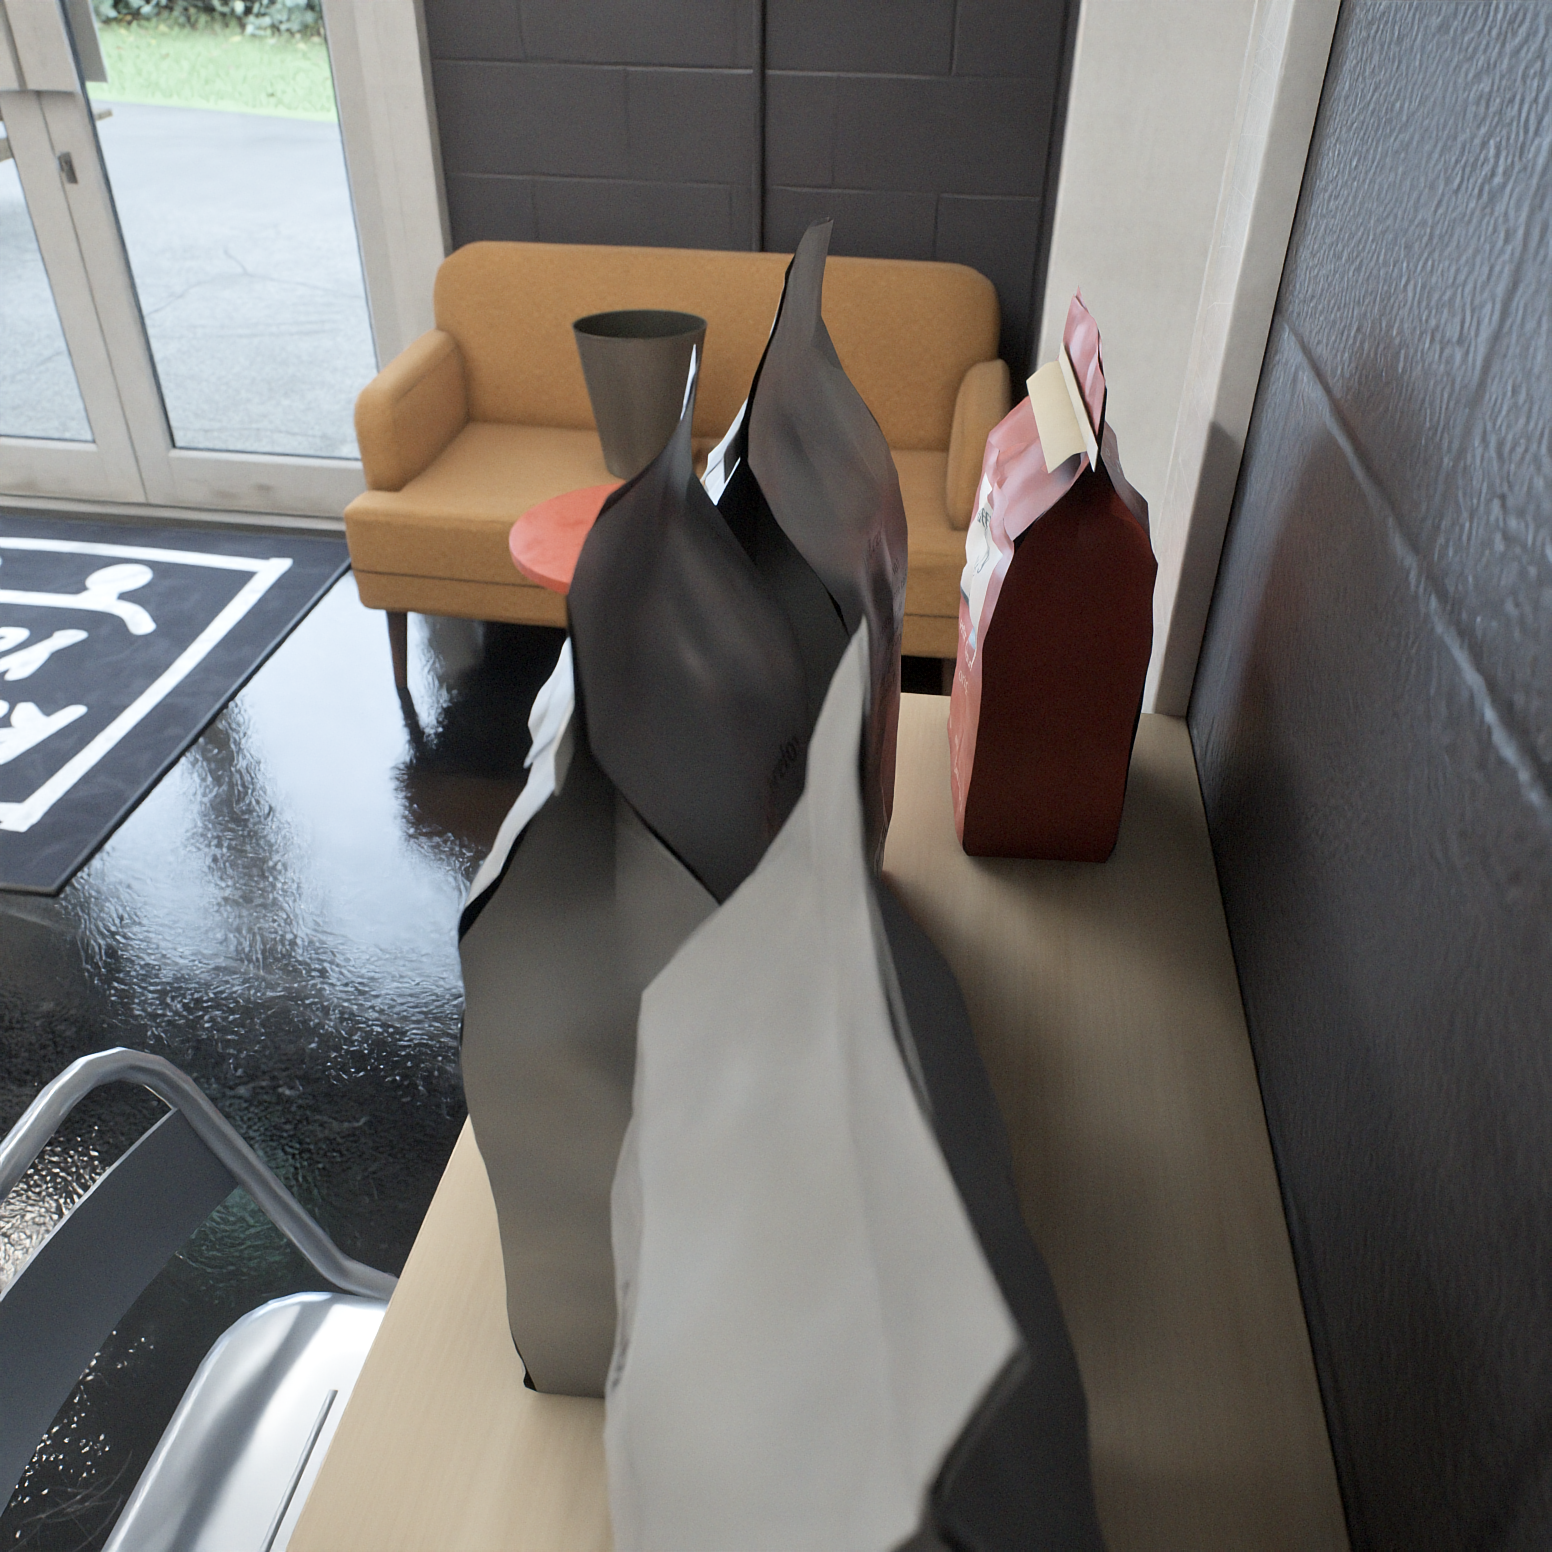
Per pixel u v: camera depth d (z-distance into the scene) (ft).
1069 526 1.980
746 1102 0.782
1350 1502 1.376
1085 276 7.038
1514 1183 1.079
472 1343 1.524
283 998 7.148
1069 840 2.222
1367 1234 1.396
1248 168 2.159
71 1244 2.508
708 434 9.873
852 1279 0.627
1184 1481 1.405
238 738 9.166
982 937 2.091
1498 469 1.238
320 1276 5.786
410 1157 6.306
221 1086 6.647
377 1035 6.938
